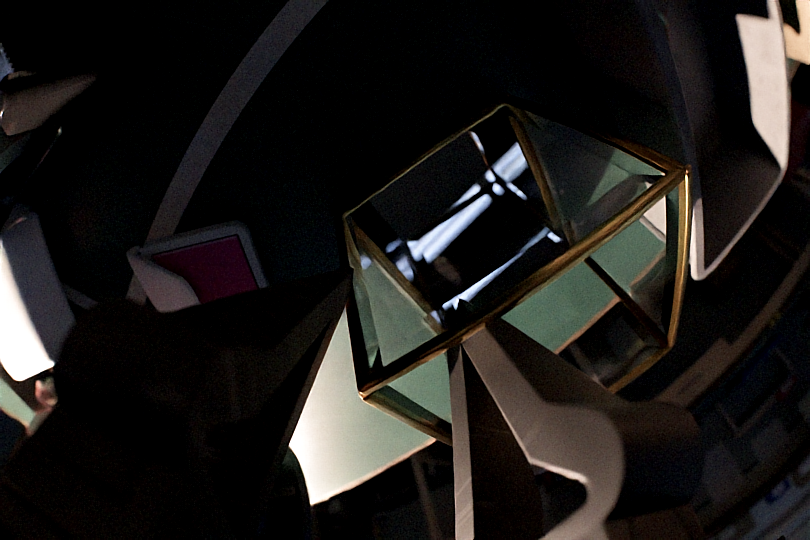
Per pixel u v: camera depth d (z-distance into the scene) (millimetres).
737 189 144
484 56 122
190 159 125
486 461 64
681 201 63
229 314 51
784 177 654
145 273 123
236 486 52
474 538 51
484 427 69
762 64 84
